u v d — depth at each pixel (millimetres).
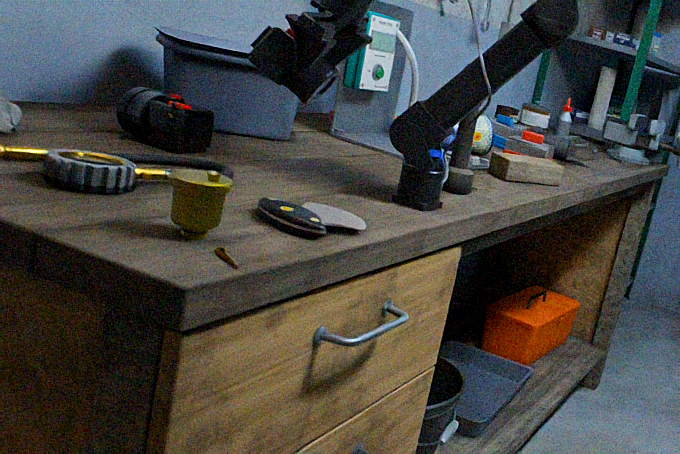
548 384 2185
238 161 989
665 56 3620
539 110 2408
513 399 2033
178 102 952
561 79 2924
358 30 1016
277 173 981
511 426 1887
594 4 3021
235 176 913
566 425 2308
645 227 3723
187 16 1197
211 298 597
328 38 920
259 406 716
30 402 680
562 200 1425
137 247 623
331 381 828
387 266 869
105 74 1098
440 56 1978
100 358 617
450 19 1968
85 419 665
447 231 975
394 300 909
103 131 958
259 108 1138
